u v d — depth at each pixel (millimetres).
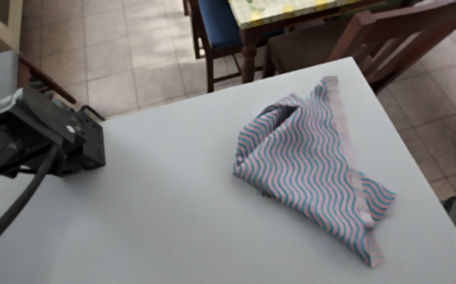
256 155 400
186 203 399
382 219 381
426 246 364
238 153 414
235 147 435
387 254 361
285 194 379
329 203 377
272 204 395
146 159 431
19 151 262
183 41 1740
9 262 372
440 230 372
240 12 784
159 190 409
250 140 416
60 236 384
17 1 1703
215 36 1128
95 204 402
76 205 403
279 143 412
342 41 608
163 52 1705
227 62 1654
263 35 1136
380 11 1248
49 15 1884
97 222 391
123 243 378
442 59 1615
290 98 464
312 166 408
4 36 1487
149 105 1538
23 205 175
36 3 1941
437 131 1414
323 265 358
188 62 1663
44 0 1953
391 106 1487
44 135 264
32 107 270
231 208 394
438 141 1390
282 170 402
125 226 388
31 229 390
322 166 408
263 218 387
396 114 1465
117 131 454
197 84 1590
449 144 1381
